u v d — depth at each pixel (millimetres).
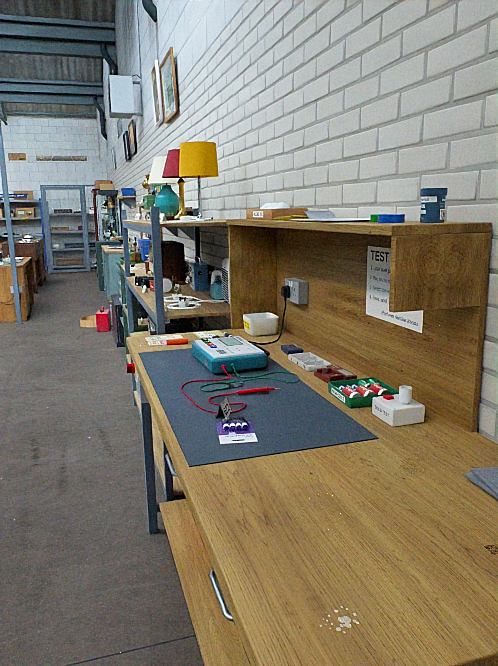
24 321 7548
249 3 2626
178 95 4464
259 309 2490
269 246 2445
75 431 3696
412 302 1178
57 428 3754
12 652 1838
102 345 6090
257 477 1098
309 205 2143
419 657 651
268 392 1590
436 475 1092
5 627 1950
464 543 870
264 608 736
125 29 7749
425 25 1372
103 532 2520
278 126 2387
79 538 2477
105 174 14542
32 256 9963
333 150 1907
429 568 811
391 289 1167
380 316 1645
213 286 2899
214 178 3546
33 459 3285
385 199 1612
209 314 2500
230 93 3050
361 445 1237
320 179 2025
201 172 2719
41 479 3035
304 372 1799
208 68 3470
